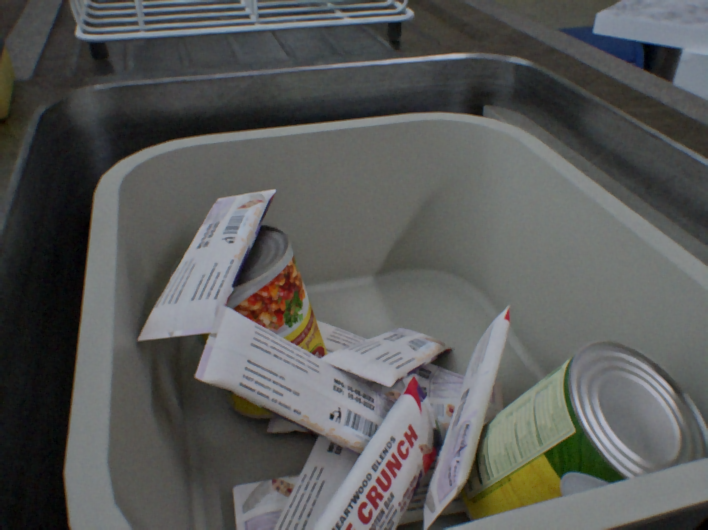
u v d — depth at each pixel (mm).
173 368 422
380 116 530
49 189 396
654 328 344
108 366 262
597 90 450
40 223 359
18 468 253
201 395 432
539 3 2135
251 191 478
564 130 475
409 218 528
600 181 425
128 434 261
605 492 213
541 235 439
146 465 278
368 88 515
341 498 295
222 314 320
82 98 451
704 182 356
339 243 520
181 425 395
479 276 524
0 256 285
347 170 492
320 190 494
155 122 480
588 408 274
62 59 526
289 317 379
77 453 225
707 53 840
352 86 510
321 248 518
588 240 392
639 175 404
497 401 394
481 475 322
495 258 502
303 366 330
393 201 517
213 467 383
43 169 392
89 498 210
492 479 314
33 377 292
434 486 317
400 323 496
